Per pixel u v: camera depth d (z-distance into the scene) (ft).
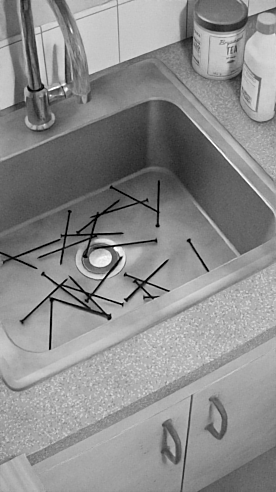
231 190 4.432
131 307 4.419
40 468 3.816
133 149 4.863
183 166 4.856
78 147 4.604
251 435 5.313
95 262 4.598
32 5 4.183
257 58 4.171
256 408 4.915
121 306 4.424
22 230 4.762
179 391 4.008
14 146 4.412
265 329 3.676
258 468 6.284
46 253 4.655
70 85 4.407
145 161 4.992
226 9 4.487
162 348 3.624
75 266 4.595
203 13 4.464
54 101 4.399
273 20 4.036
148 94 4.655
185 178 4.895
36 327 4.346
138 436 4.177
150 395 3.502
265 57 4.142
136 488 4.848
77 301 4.448
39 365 3.568
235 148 4.374
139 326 3.683
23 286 4.514
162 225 4.770
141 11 4.614
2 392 3.491
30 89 4.295
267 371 4.508
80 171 4.749
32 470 3.141
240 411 4.784
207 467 5.327
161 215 4.817
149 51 4.902
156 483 4.986
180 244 4.681
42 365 3.567
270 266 3.895
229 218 4.580
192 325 3.697
